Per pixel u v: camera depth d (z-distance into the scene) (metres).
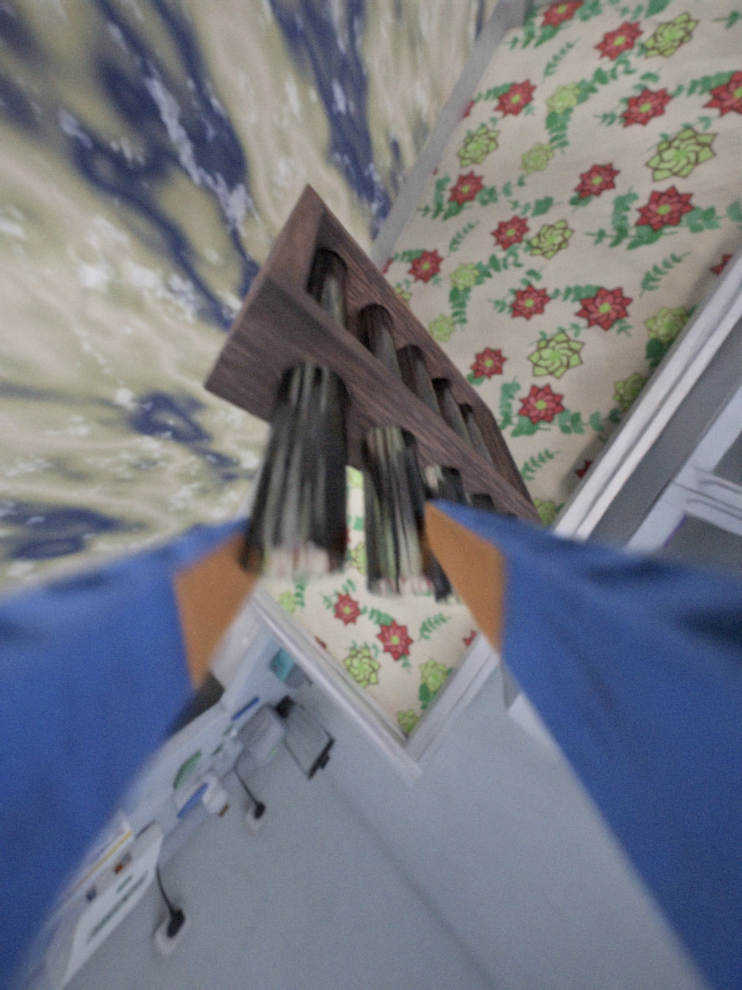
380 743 0.492
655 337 0.424
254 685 0.876
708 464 0.720
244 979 0.799
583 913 0.955
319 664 0.550
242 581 0.053
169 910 0.800
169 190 0.304
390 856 1.210
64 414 0.327
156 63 0.257
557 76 0.515
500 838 1.066
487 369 0.515
